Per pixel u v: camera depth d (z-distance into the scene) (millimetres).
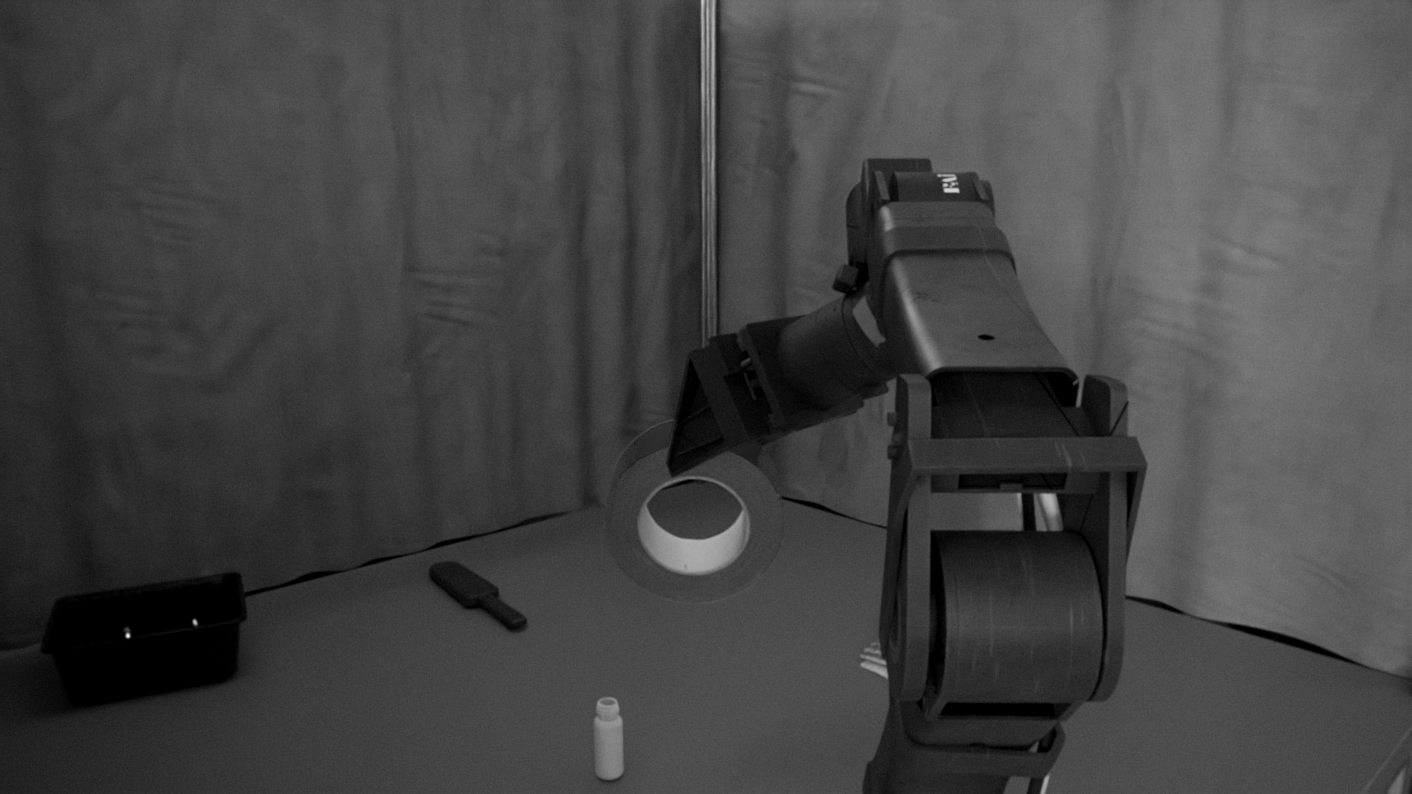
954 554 377
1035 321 433
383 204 1352
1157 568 1263
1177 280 1193
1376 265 1037
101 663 1000
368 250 1355
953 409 392
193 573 1264
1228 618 1202
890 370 637
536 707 1017
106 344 1156
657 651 1141
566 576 1363
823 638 1172
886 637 411
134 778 887
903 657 372
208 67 1189
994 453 352
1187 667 1090
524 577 1360
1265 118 1094
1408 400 1023
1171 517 1241
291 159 1269
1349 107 1037
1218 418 1173
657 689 1054
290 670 1094
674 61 1651
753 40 1630
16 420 1111
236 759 920
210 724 981
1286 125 1083
